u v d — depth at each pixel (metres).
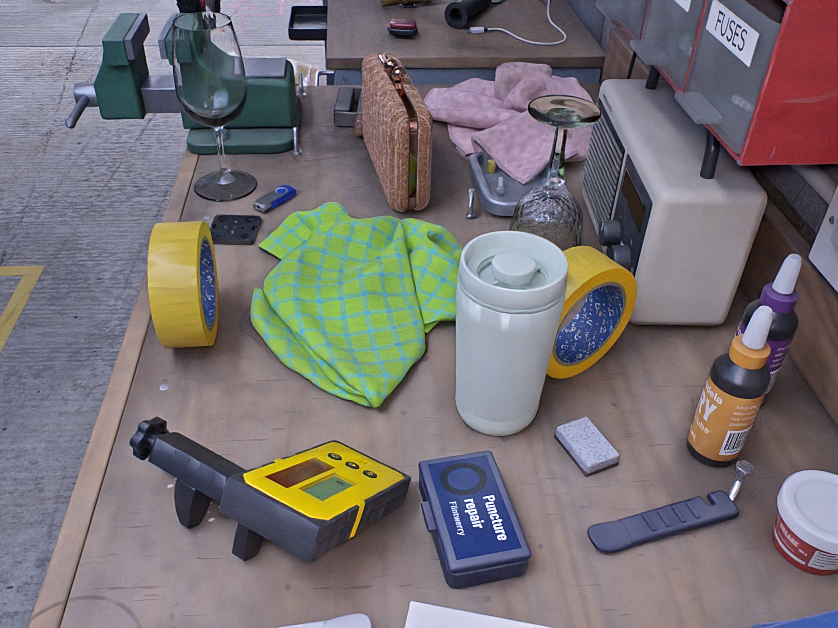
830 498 0.517
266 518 0.445
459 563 0.491
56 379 1.927
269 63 0.996
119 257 2.348
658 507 0.552
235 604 0.493
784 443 0.613
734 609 0.499
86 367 1.964
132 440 0.538
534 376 0.570
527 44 1.229
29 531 1.578
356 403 0.636
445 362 0.678
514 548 0.500
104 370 1.957
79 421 1.818
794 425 0.629
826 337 0.637
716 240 0.654
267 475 0.473
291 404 0.633
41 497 1.645
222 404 0.631
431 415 0.628
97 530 0.534
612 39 1.127
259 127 0.997
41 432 1.789
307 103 1.102
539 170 0.922
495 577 0.504
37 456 1.732
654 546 0.535
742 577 0.518
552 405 0.640
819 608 0.501
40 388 1.901
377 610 0.492
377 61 0.909
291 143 0.981
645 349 0.699
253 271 0.778
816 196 0.683
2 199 2.596
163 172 2.770
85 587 0.500
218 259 0.793
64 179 2.712
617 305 0.659
